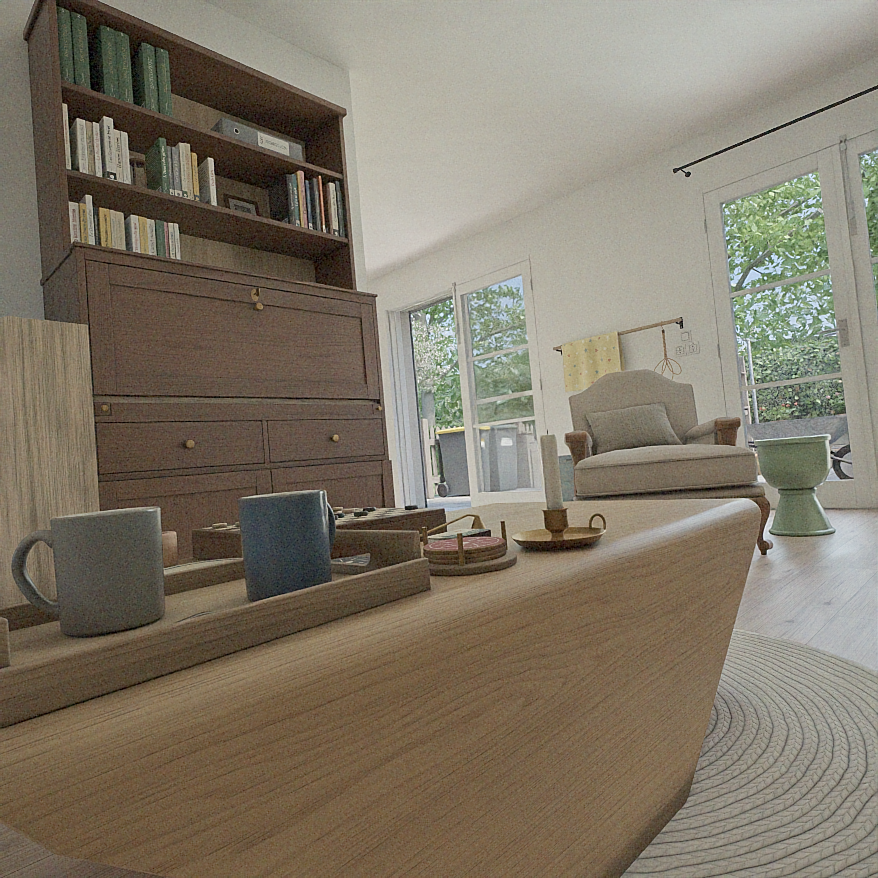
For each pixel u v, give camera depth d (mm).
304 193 2460
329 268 2681
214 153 2296
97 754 321
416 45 2900
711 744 926
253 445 2046
